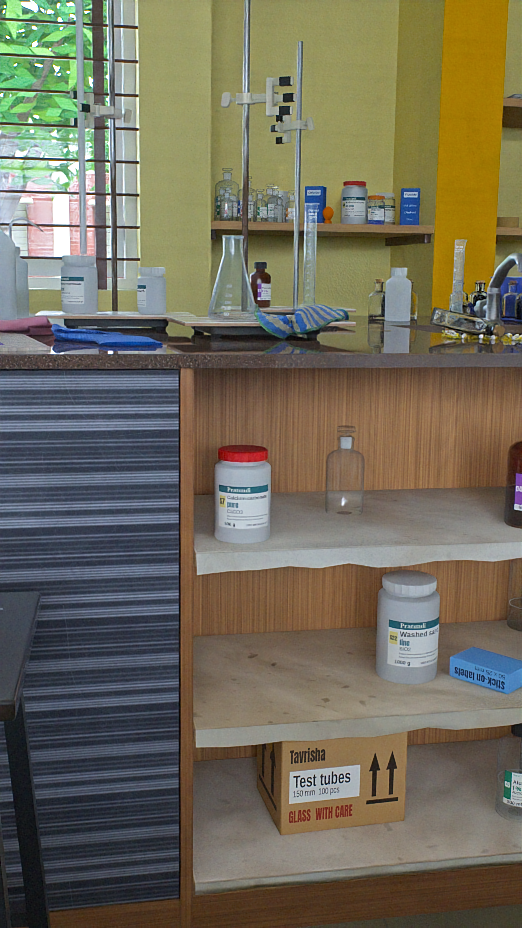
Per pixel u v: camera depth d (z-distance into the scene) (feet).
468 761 6.596
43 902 4.392
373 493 6.357
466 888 5.535
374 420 6.391
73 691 4.928
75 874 5.092
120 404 4.734
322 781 5.697
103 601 4.880
